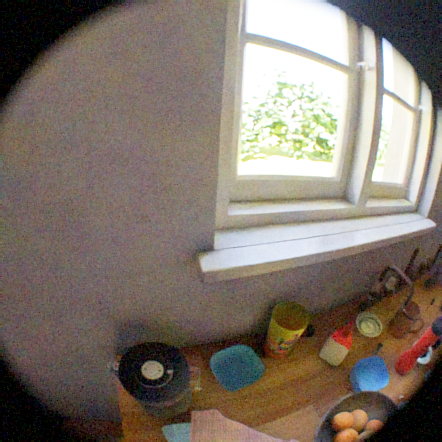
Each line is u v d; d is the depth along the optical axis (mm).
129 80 213
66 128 216
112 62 192
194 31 196
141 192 292
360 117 427
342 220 495
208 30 199
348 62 359
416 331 432
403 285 543
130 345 447
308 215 472
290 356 475
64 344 399
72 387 517
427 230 525
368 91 372
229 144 351
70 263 310
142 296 382
